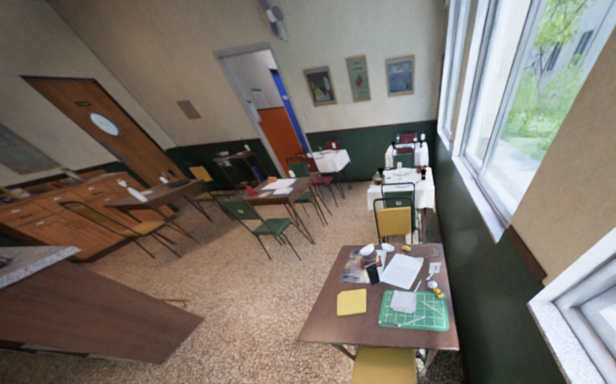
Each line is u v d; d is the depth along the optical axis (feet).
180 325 5.325
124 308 4.282
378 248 3.701
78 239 8.667
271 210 11.823
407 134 11.258
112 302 4.109
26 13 8.010
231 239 9.554
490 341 2.815
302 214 10.960
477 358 3.351
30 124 8.142
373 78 9.674
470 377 3.721
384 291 2.875
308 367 4.539
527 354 1.912
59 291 3.489
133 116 11.103
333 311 2.689
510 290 2.271
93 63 9.693
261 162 13.681
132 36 9.130
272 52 9.191
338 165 10.327
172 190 8.265
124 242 10.143
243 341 5.220
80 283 3.708
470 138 5.368
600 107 1.208
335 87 10.066
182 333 5.376
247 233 9.868
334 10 8.067
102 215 6.715
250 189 6.661
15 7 7.789
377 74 9.544
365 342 2.304
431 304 2.613
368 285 2.998
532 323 1.844
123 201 7.722
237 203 5.493
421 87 9.809
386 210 4.143
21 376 5.067
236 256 8.370
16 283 3.109
